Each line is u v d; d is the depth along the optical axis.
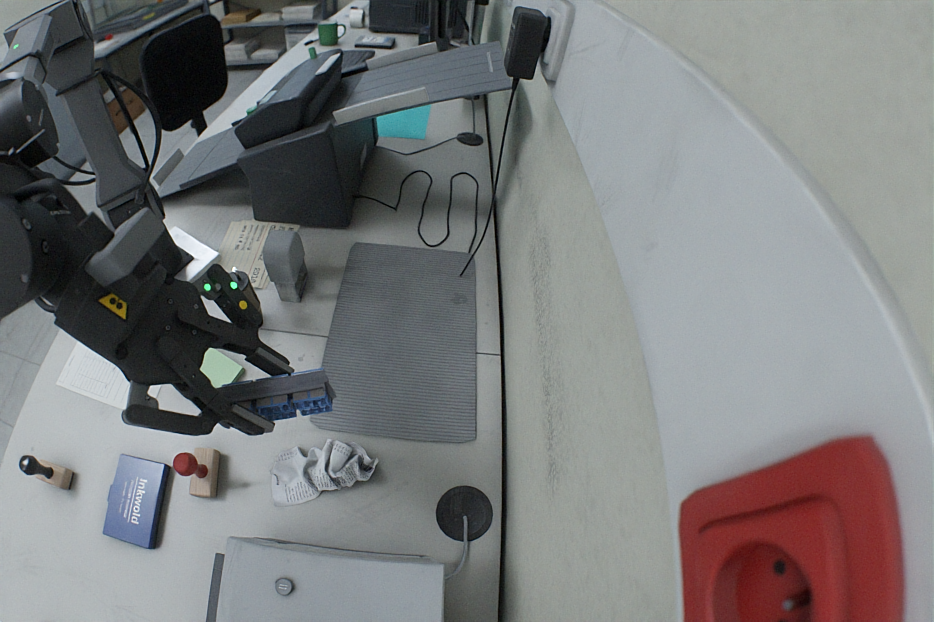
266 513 0.375
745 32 0.107
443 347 0.522
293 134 0.510
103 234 0.145
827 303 0.069
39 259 0.124
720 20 0.121
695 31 0.142
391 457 0.431
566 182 0.350
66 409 0.403
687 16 0.146
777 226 0.089
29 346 1.164
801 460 0.064
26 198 0.121
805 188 0.077
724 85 0.129
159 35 0.892
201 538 0.345
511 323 0.526
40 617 0.224
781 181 0.086
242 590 0.215
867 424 0.051
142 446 0.397
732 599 0.073
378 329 0.531
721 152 0.115
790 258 0.084
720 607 0.072
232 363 0.471
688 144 0.136
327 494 0.397
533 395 0.389
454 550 0.370
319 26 1.202
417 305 0.561
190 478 0.385
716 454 0.105
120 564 0.304
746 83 0.114
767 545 0.071
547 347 0.366
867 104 0.058
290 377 0.274
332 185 0.564
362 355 0.505
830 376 0.065
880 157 0.058
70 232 0.166
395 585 0.232
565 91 0.301
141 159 1.994
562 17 0.279
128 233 0.146
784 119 0.097
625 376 0.213
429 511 0.396
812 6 0.067
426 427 0.453
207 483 0.367
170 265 0.529
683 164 0.141
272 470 0.396
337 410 0.456
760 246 0.097
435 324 0.543
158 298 0.218
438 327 0.541
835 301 0.066
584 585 0.202
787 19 0.082
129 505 0.337
